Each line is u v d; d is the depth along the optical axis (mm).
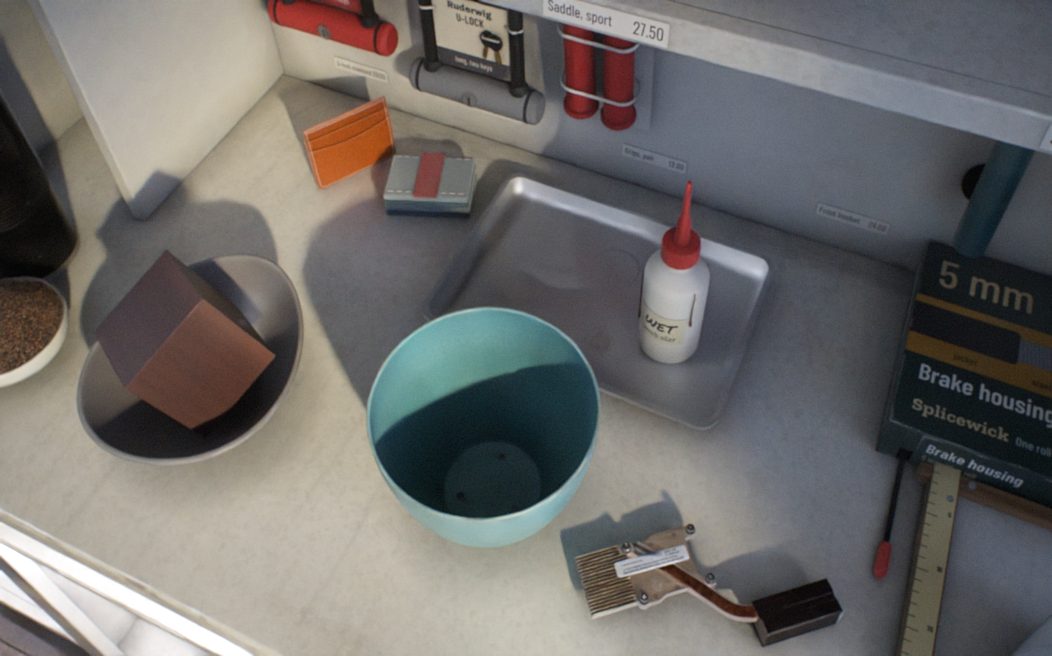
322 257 928
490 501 755
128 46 872
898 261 914
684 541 720
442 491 758
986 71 492
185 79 956
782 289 898
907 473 774
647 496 762
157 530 746
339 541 739
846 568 723
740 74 841
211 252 934
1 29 937
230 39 1004
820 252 928
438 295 874
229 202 978
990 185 738
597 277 904
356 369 843
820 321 874
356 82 1071
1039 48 504
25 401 824
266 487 770
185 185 994
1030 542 735
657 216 961
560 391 744
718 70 848
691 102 886
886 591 711
